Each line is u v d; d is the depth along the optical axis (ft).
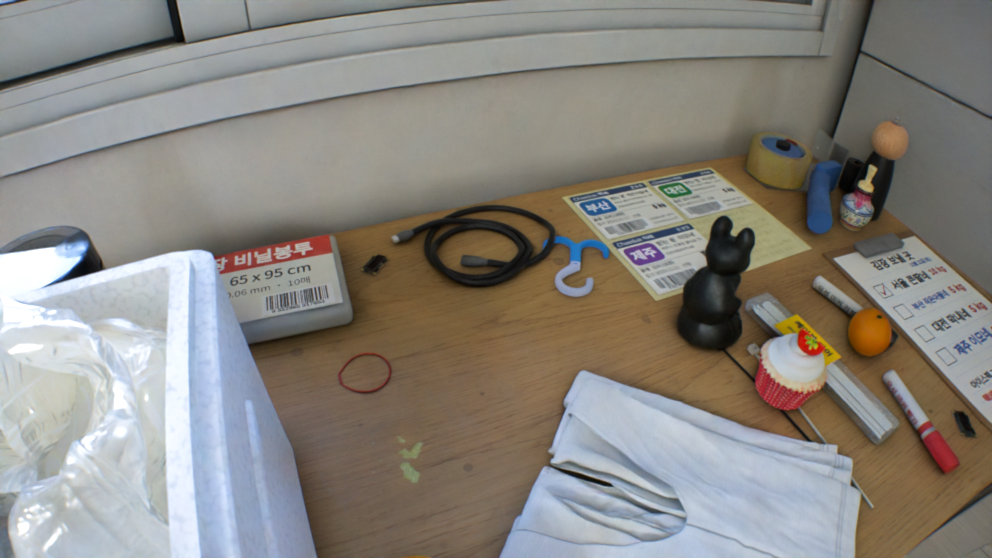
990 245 2.105
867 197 2.160
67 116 1.580
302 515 1.206
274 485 0.971
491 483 1.386
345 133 2.040
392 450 1.460
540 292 1.949
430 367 1.686
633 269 2.044
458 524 1.297
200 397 0.747
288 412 1.547
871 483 1.312
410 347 1.749
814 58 2.641
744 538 1.152
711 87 2.525
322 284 1.833
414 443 1.478
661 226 2.260
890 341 1.676
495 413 1.557
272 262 1.917
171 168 1.857
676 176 2.579
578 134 2.431
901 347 1.711
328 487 1.367
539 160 2.447
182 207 1.967
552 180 2.545
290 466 1.279
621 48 2.180
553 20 2.039
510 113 2.243
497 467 1.423
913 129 2.396
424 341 1.769
